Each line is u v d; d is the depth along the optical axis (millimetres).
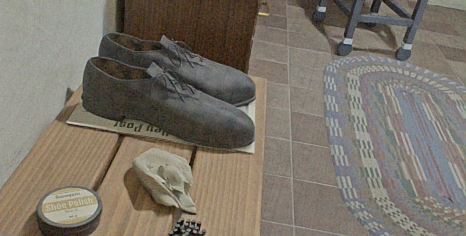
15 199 623
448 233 1410
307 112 1874
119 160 719
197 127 761
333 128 1793
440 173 1663
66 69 860
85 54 950
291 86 2036
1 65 626
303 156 1620
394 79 2255
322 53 2390
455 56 2647
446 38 2873
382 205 1465
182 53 868
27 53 694
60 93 852
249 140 786
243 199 692
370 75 2247
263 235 1286
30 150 708
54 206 590
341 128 1805
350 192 1494
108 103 779
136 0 1093
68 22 830
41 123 791
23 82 698
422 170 1661
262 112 904
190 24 1111
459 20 3214
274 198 1418
